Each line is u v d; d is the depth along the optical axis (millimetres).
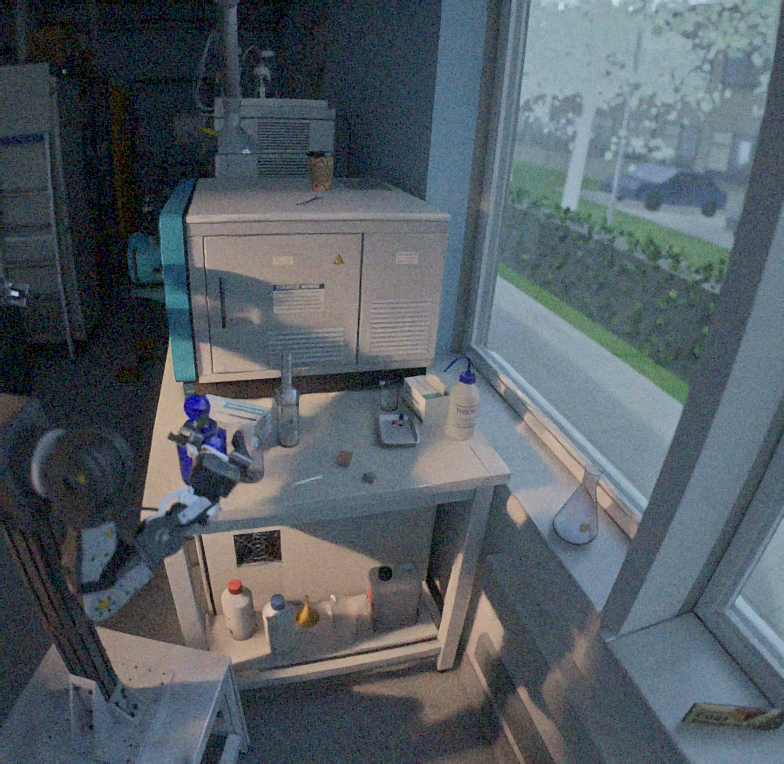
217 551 1523
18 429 667
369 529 1643
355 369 1499
